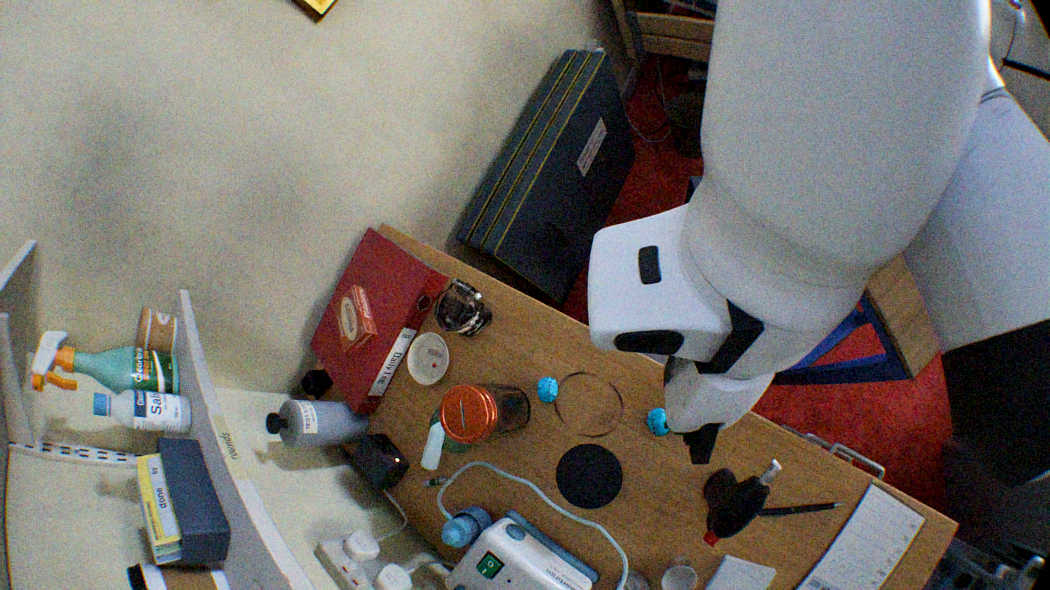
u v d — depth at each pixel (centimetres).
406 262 63.6
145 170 35.0
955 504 36.2
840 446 33.9
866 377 38.6
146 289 41.6
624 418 44.5
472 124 88.6
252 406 62.7
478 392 40.4
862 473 26.3
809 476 30.4
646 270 14.9
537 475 47.8
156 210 39.1
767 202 7.5
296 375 76.7
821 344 82.3
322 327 73.0
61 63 13.8
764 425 35.5
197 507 20.1
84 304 31.3
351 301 64.6
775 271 9.0
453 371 58.9
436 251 67.3
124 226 34.9
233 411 56.9
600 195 127.6
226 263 53.8
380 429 63.4
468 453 53.8
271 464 51.2
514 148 96.2
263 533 18.8
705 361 14.3
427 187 86.7
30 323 21.3
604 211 137.0
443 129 82.1
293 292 68.5
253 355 65.2
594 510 42.7
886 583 17.3
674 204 131.1
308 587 16.7
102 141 26.5
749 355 12.4
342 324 64.3
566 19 95.7
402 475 57.8
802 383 70.3
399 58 63.4
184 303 40.6
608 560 39.6
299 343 74.4
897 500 21.5
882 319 30.4
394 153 74.5
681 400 20.0
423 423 59.2
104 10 15.7
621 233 17.0
